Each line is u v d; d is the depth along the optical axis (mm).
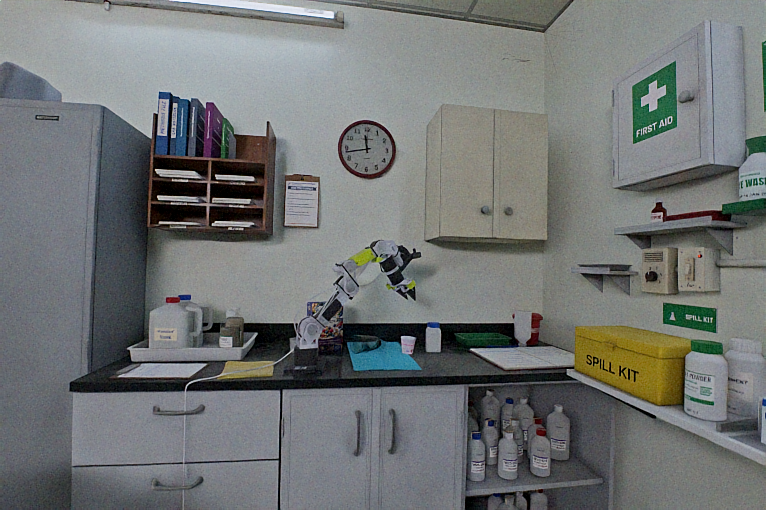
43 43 1559
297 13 1676
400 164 1799
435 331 1523
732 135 950
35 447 1177
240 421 1101
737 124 954
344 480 1146
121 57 1609
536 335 1718
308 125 1734
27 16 1550
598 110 1526
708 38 947
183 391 1079
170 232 1627
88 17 1590
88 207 1221
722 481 988
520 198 1603
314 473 1132
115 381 1040
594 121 1549
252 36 1702
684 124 1006
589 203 1570
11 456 1164
